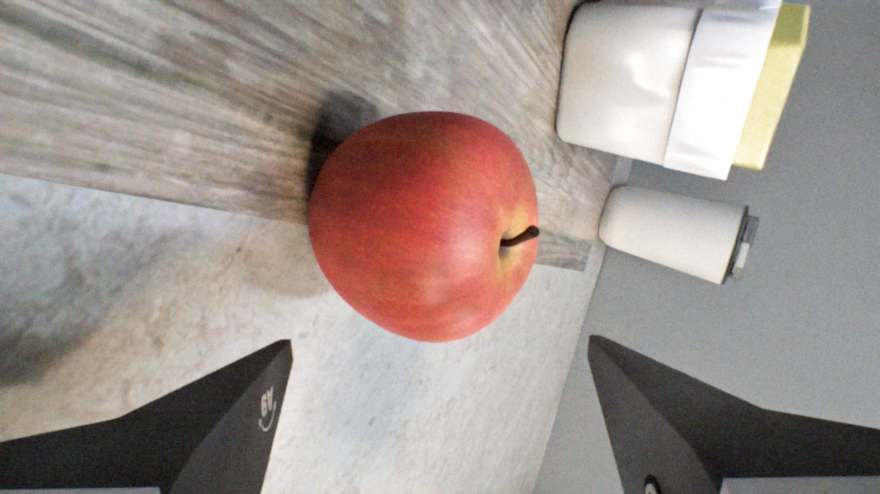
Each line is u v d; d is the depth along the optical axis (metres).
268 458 0.113
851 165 0.622
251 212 0.148
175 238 0.132
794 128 0.646
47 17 0.094
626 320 0.704
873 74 0.620
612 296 0.713
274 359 0.118
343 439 0.233
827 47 0.639
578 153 0.442
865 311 0.608
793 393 0.629
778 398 0.634
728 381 0.655
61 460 0.077
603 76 0.331
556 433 0.728
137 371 0.133
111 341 0.124
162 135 0.119
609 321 0.712
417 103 0.207
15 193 0.099
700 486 0.076
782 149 0.650
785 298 0.638
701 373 0.667
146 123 0.115
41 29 0.094
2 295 0.102
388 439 0.274
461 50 0.225
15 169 0.096
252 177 0.145
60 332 0.114
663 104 0.322
